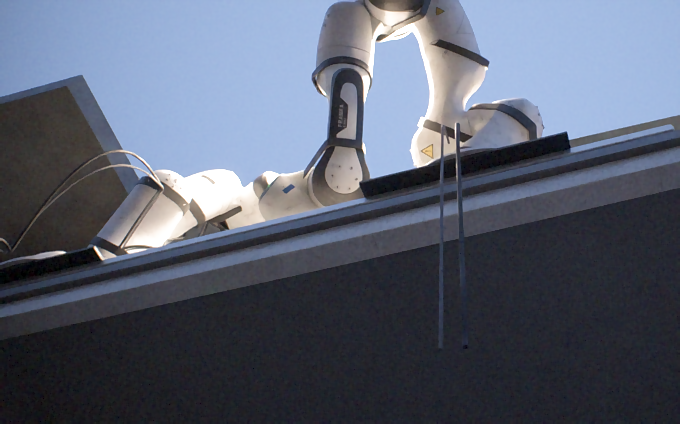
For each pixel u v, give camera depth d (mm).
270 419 1036
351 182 1093
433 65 1236
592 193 792
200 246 886
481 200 816
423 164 1219
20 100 3256
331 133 1120
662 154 796
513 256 883
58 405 1020
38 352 964
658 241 874
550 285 908
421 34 1256
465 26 1247
